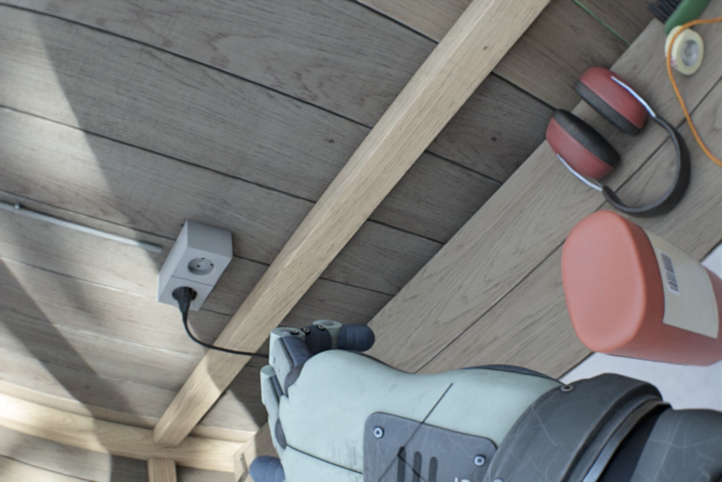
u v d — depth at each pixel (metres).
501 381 0.157
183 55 0.645
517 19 0.646
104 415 1.223
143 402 1.200
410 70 0.720
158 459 1.282
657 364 0.565
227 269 0.930
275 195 0.834
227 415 1.296
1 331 0.944
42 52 0.589
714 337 0.390
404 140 0.756
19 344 0.982
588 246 0.376
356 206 0.828
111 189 0.766
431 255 0.996
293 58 0.678
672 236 0.589
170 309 0.979
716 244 0.539
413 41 0.689
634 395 0.132
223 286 0.959
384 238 0.943
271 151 0.775
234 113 0.720
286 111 0.733
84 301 0.924
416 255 0.988
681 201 0.588
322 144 0.783
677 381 0.537
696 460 0.104
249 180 0.805
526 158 0.868
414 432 0.157
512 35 0.662
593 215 0.375
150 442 1.275
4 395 1.104
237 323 0.996
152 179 0.769
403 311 0.964
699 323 0.371
